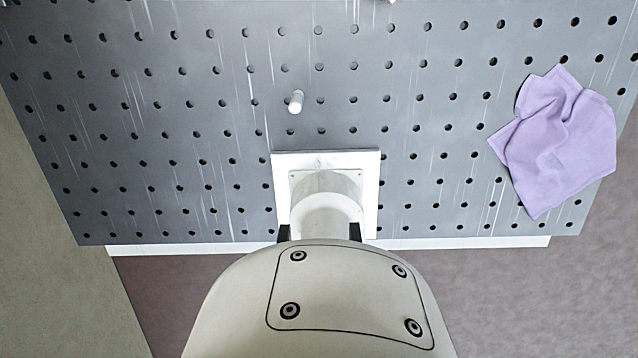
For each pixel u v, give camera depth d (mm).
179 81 504
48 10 459
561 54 484
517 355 1955
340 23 466
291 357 66
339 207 498
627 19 462
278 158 548
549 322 1819
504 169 573
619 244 1562
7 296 1078
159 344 1918
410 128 538
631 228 1518
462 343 1905
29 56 488
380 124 535
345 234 450
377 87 508
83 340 1407
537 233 637
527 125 523
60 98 517
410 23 466
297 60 489
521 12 459
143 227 634
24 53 486
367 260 93
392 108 523
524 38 474
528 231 635
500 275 1657
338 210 493
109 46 481
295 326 72
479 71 496
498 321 1816
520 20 463
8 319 1080
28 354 1149
